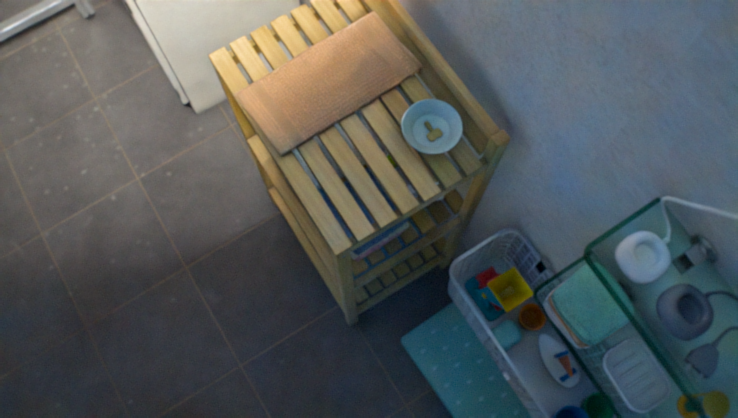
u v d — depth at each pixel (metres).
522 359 1.358
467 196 1.287
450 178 1.070
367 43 1.144
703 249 0.760
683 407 0.947
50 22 2.137
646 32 0.663
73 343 1.785
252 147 1.455
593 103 0.824
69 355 1.774
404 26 1.119
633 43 0.691
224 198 1.918
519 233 1.276
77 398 1.736
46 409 1.727
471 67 1.093
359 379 1.743
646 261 0.755
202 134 1.987
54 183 1.944
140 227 1.893
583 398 1.330
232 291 1.827
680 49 0.631
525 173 1.129
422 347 1.736
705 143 0.672
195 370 1.757
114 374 1.756
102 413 1.722
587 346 0.946
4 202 1.926
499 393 1.693
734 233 0.705
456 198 1.408
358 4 1.184
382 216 1.050
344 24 1.171
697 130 0.673
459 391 1.697
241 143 1.976
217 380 1.749
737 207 0.678
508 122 1.080
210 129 1.992
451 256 1.735
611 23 0.706
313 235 1.386
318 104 1.105
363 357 1.762
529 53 0.899
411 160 1.081
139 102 2.028
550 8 0.795
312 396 1.730
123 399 1.734
